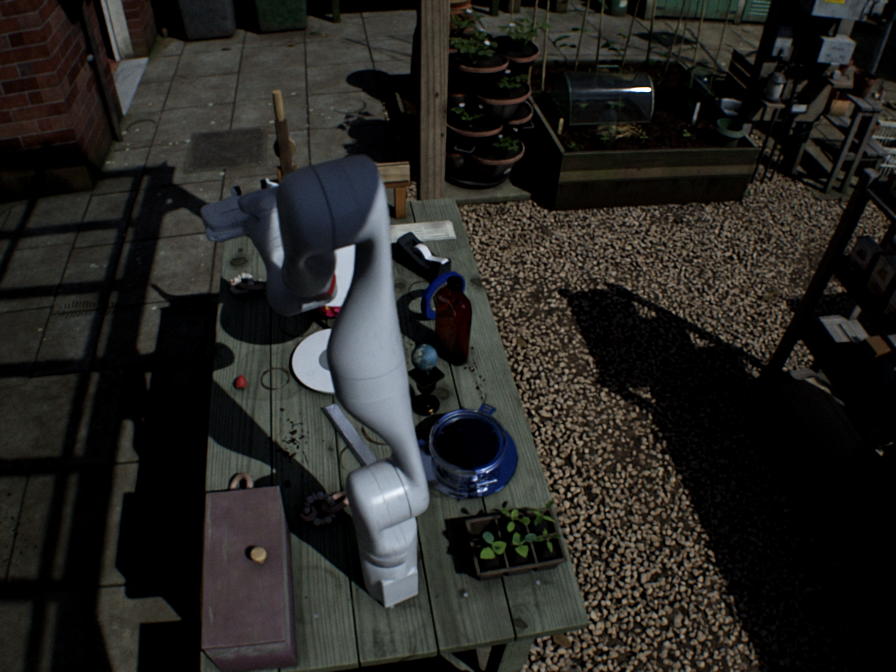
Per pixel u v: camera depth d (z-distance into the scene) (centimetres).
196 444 221.6
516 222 312.7
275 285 95.1
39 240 299.3
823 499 202.0
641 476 217.0
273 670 100.9
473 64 275.8
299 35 471.6
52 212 315.0
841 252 187.8
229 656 94.5
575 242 303.1
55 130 300.4
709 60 465.6
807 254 303.2
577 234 307.9
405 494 88.5
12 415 226.9
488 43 264.5
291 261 76.3
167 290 275.1
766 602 185.5
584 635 179.8
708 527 203.5
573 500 210.1
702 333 264.0
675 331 264.9
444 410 138.8
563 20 506.7
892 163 345.6
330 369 78.6
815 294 200.0
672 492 212.8
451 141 310.1
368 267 72.4
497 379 144.9
